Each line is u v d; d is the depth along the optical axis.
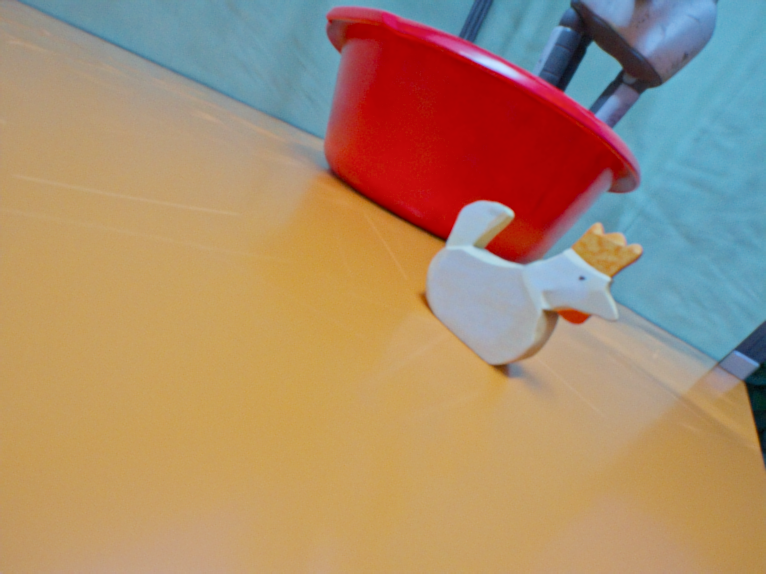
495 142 0.264
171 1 0.544
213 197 0.151
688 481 0.120
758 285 0.468
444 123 0.266
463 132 0.265
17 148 0.110
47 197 0.094
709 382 0.310
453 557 0.057
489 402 0.105
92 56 0.339
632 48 0.263
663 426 0.156
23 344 0.055
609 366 0.204
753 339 0.440
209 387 0.064
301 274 0.124
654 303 0.549
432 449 0.077
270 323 0.090
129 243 0.093
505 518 0.069
